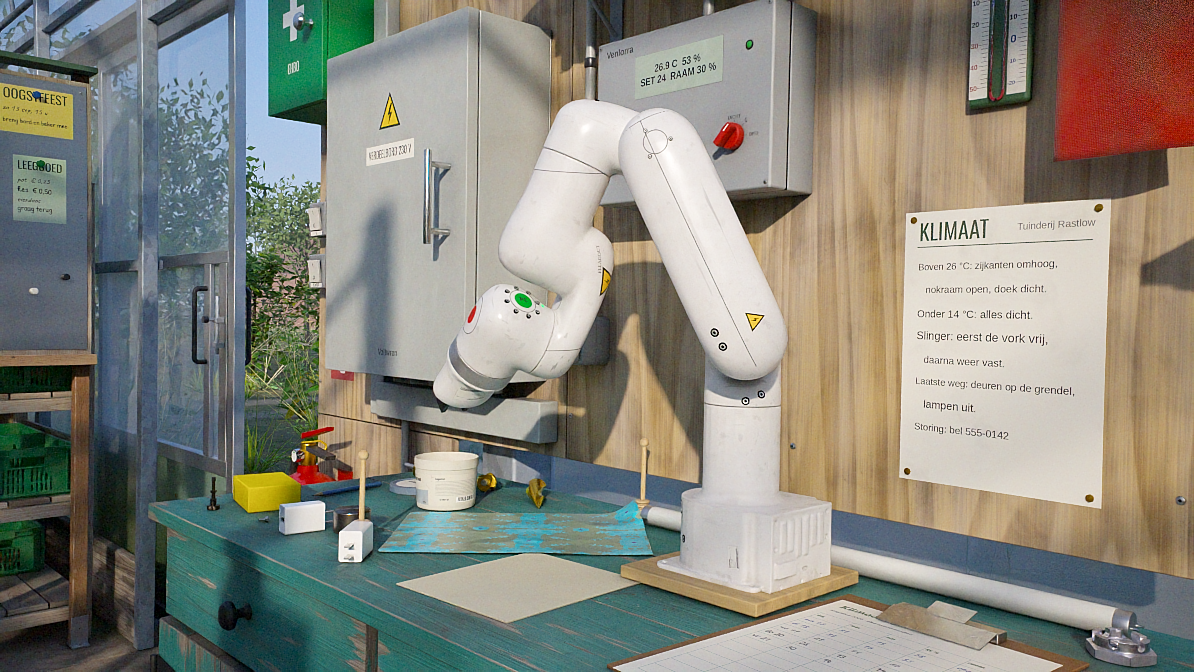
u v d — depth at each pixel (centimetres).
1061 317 94.7
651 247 135.8
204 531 120.9
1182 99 81.9
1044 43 96.0
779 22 110.2
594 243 100.5
